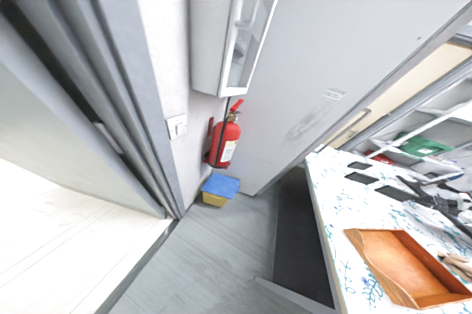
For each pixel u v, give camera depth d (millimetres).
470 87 1157
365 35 376
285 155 819
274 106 603
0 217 820
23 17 191
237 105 517
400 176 1201
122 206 1020
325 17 371
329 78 472
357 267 446
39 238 783
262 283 750
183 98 341
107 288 688
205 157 770
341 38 392
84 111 331
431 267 491
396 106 1442
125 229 923
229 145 610
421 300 388
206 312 700
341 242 512
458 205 689
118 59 175
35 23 155
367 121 1636
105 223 925
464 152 1560
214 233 1043
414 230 670
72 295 644
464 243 679
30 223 830
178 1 210
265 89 558
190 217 1104
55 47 172
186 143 486
